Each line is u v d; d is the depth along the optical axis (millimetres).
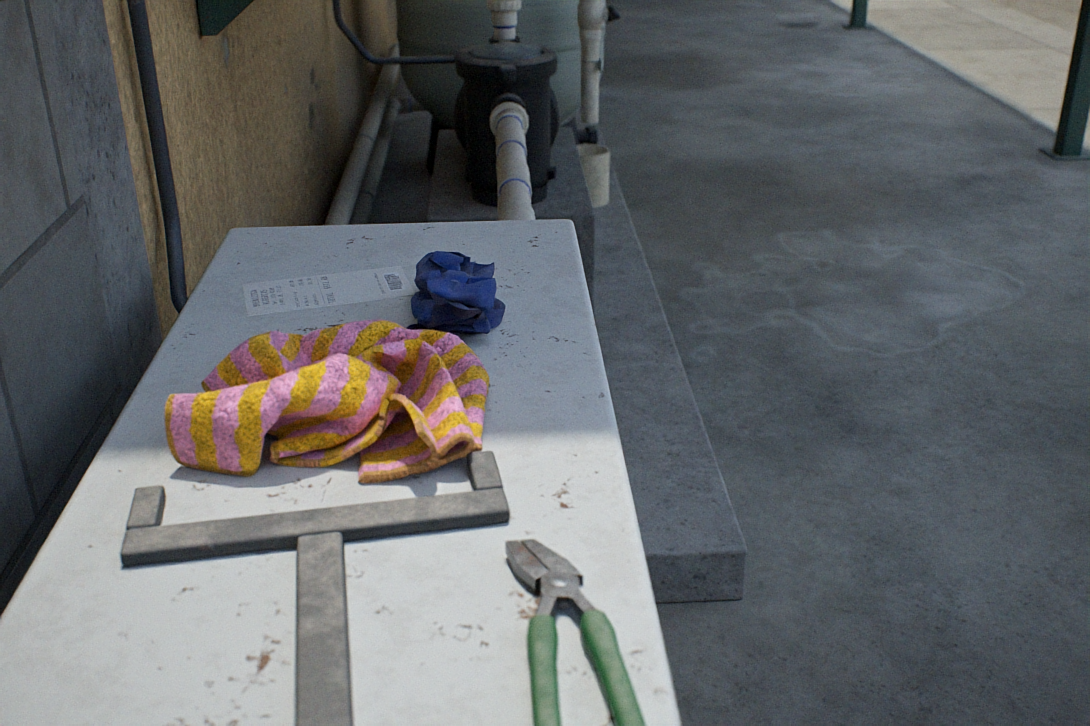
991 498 2017
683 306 2793
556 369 951
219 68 1602
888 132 4220
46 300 963
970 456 2146
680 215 3401
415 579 697
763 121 4378
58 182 997
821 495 2032
